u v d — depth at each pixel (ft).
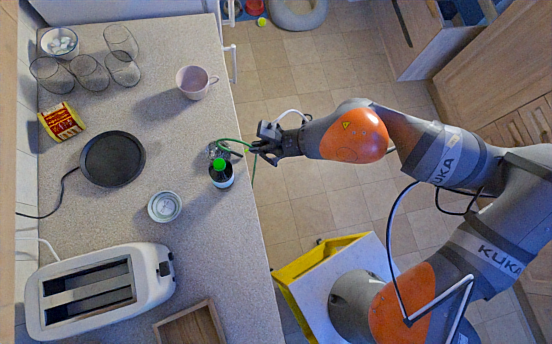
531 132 4.835
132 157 2.829
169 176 2.869
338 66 7.157
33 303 1.893
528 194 1.736
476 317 5.741
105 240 2.626
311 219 5.932
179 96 3.140
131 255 2.047
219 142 2.970
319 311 3.110
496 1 8.539
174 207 2.757
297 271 4.908
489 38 5.232
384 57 7.413
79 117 2.910
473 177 1.923
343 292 2.983
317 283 3.193
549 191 1.672
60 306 2.051
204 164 2.948
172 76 3.203
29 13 3.118
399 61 7.002
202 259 2.677
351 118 2.016
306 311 3.095
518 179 1.829
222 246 2.732
